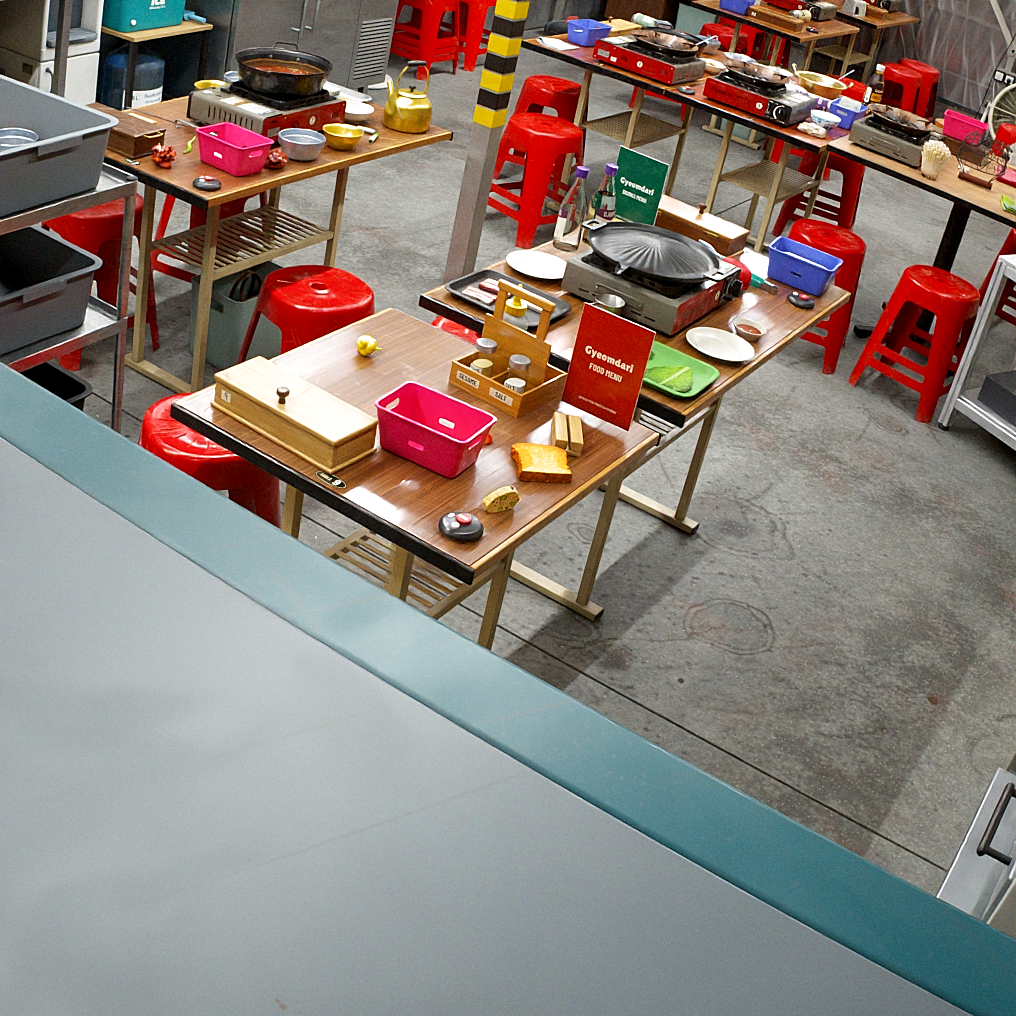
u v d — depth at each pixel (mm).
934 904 162
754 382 4566
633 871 155
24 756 150
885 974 147
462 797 160
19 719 155
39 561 181
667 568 3495
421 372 2541
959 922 160
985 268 6295
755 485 3959
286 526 2403
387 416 2229
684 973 143
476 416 2284
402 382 2493
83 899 135
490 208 5492
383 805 156
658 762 176
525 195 5097
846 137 4774
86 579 180
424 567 2602
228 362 3875
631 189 3353
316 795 155
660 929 148
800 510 3889
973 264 6301
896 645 3400
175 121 3482
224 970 131
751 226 5992
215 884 141
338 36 5905
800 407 4476
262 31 5447
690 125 7304
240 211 4061
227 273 3585
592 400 2495
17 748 151
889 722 3122
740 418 4311
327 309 3339
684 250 2981
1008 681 3359
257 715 165
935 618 3545
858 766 2964
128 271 2815
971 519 4063
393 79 6940
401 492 2179
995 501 4202
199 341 3623
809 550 3711
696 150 6884
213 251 3485
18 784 146
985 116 8213
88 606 175
